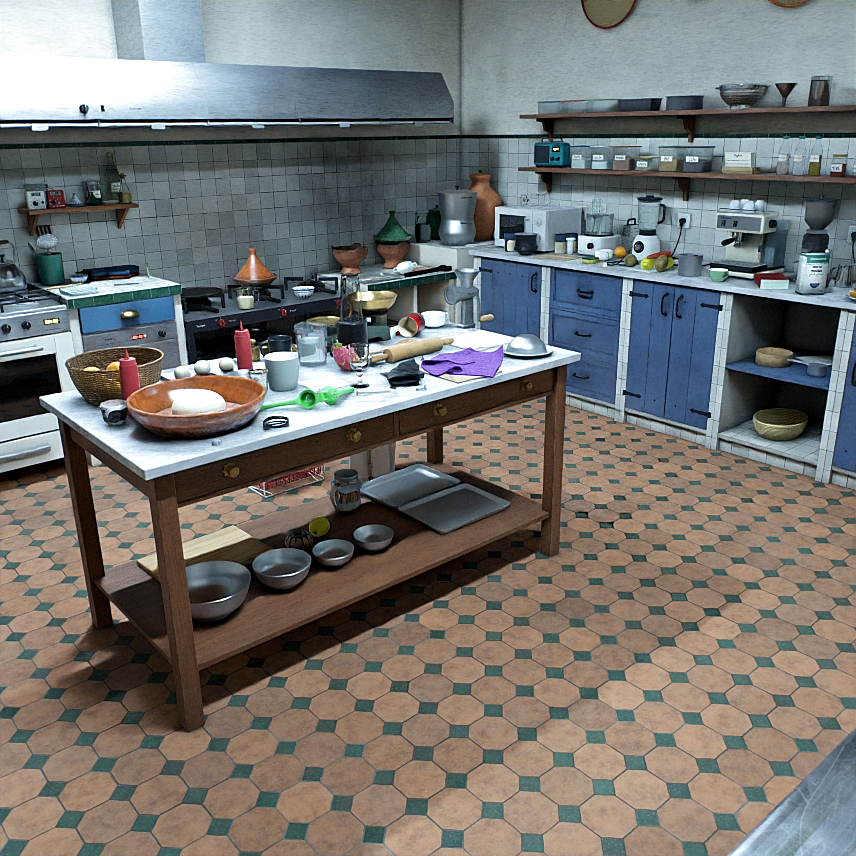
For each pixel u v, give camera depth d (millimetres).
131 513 3892
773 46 4402
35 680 2711
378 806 2187
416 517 3352
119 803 2209
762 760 2327
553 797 2209
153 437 2357
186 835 2105
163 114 4168
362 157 5766
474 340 3360
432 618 3024
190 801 2212
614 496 4000
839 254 4386
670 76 4887
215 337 5286
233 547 3087
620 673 2706
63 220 4603
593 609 3067
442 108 5291
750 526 3683
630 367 4848
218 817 2159
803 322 4603
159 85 4161
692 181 4930
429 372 2917
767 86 4335
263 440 2341
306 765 2332
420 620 3013
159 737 2448
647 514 3810
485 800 2202
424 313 3638
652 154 5091
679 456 4473
